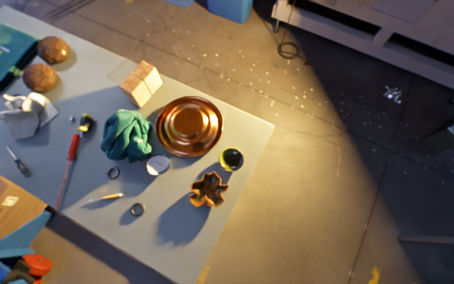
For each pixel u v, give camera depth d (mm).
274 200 1785
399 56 1892
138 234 957
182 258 928
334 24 1967
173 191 1013
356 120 1998
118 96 1163
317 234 1706
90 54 1246
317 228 1719
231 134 1097
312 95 2075
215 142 1083
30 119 1078
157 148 1075
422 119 2002
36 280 1544
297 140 1939
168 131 1065
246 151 1070
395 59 1931
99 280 1609
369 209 1761
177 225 968
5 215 1455
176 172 1040
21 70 1215
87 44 1268
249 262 1647
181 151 1065
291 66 2174
